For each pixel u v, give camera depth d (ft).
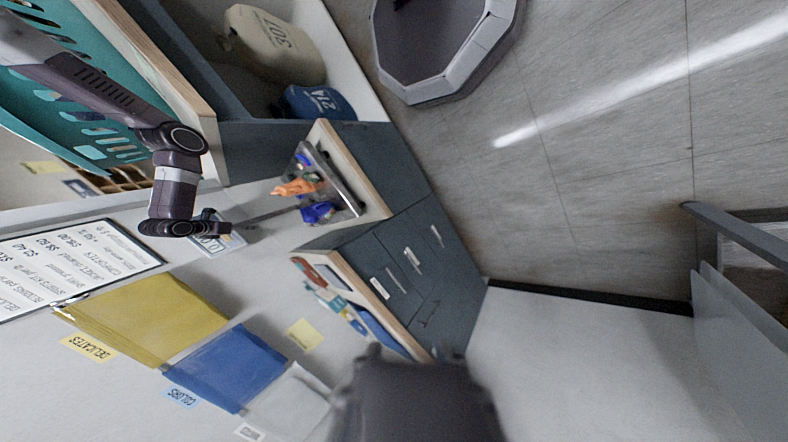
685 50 1.432
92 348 1.804
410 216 2.704
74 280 1.796
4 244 1.613
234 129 1.544
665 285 2.465
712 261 2.069
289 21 2.846
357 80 2.811
